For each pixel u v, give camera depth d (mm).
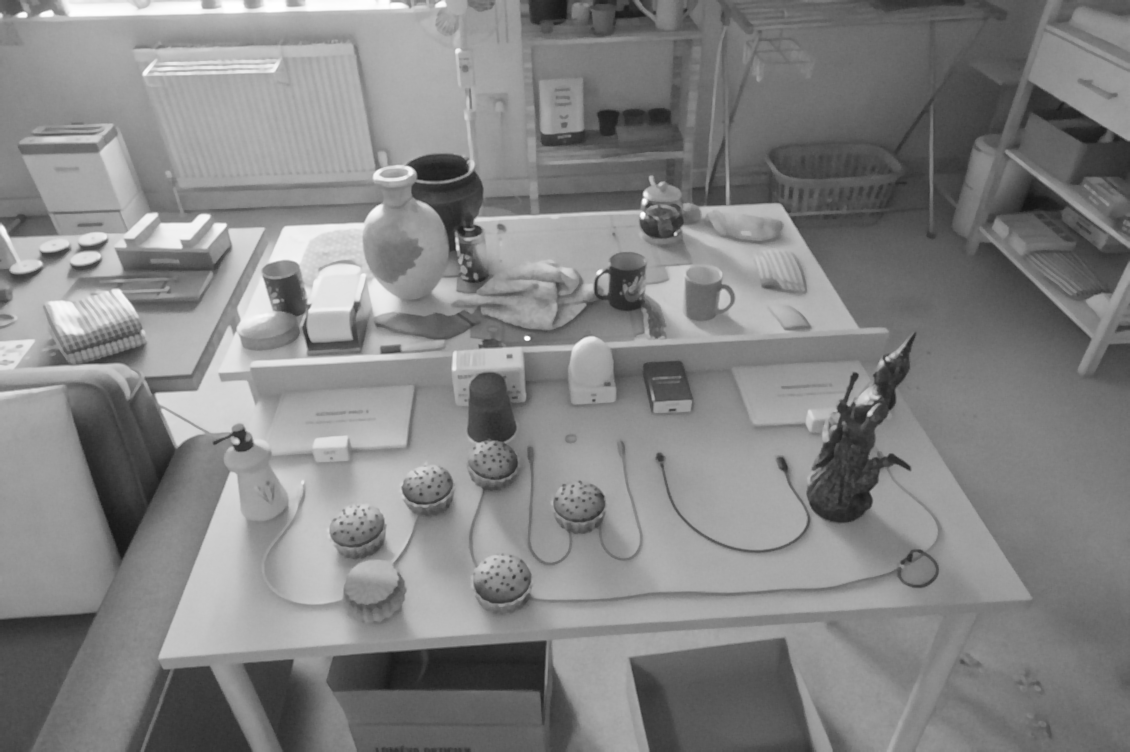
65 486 1342
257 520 1255
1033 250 3031
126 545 1509
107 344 1616
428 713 1500
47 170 3261
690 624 1116
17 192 3753
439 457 1378
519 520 1260
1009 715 1771
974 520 1243
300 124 3546
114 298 1692
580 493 1233
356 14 3330
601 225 2041
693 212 2029
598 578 1168
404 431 1417
